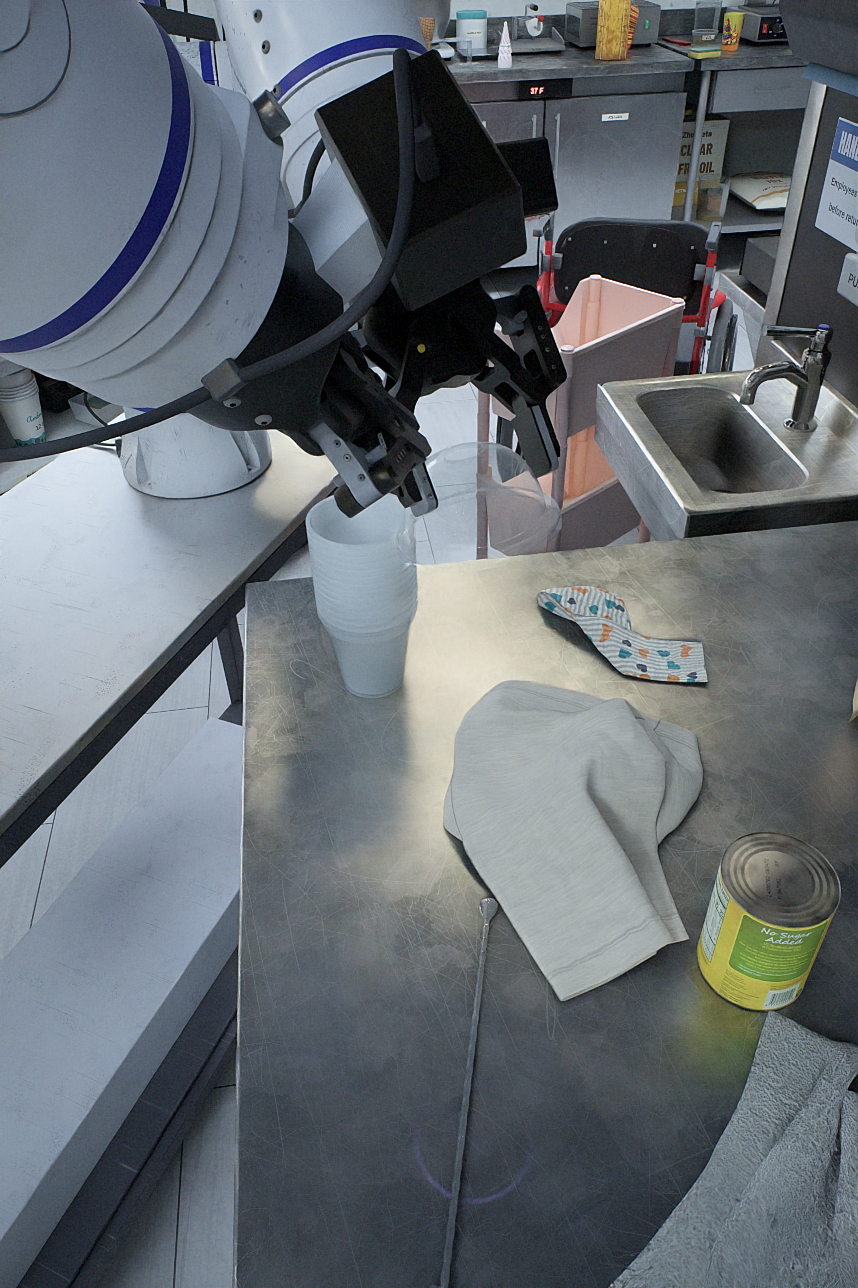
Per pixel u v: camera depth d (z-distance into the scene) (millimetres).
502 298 535
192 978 1327
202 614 1008
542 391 531
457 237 296
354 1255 539
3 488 1812
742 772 820
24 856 1860
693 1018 646
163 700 2207
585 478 2140
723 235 4903
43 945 1334
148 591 1040
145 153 222
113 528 1144
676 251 2268
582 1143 584
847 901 715
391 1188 566
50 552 1106
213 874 1423
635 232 2269
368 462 369
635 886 695
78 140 206
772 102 3875
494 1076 618
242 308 271
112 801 1967
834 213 1299
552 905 711
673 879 735
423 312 506
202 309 261
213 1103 1474
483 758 822
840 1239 516
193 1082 1284
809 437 1336
